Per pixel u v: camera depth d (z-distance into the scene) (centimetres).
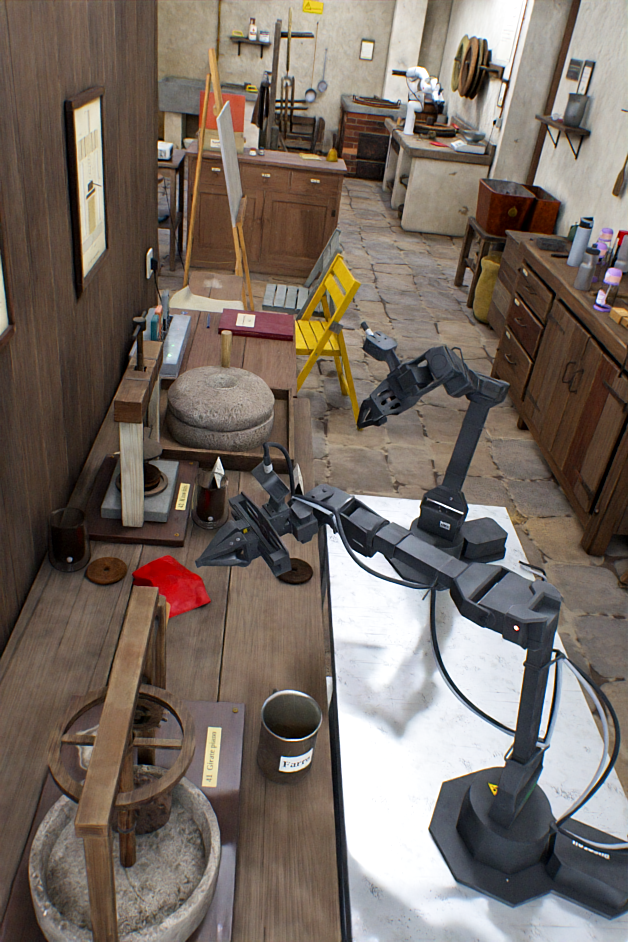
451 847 109.9
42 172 136.9
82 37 156.9
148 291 274.7
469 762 124.0
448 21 957.7
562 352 352.5
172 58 970.8
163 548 163.7
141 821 101.4
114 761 74.9
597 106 494.3
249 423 196.2
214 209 557.4
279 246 574.1
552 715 102.0
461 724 130.5
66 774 81.7
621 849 107.9
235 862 104.6
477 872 107.1
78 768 114.0
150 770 107.9
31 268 134.9
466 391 127.4
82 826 69.3
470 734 128.9
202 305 385.1
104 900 78.4
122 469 157.1
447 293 599.5
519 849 104.6
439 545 160.4
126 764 87.4
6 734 119.8
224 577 157.9
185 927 93.2
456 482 158.8
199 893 94.1
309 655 141.9
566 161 539.5
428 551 102.2
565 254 403.0
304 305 399.6
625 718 242.6
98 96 168.0
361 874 105.8
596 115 494.7
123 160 210.0
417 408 417.7
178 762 84.6
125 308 231.1
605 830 116.2
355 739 125.2
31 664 132.4
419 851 109.7
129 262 231.7
